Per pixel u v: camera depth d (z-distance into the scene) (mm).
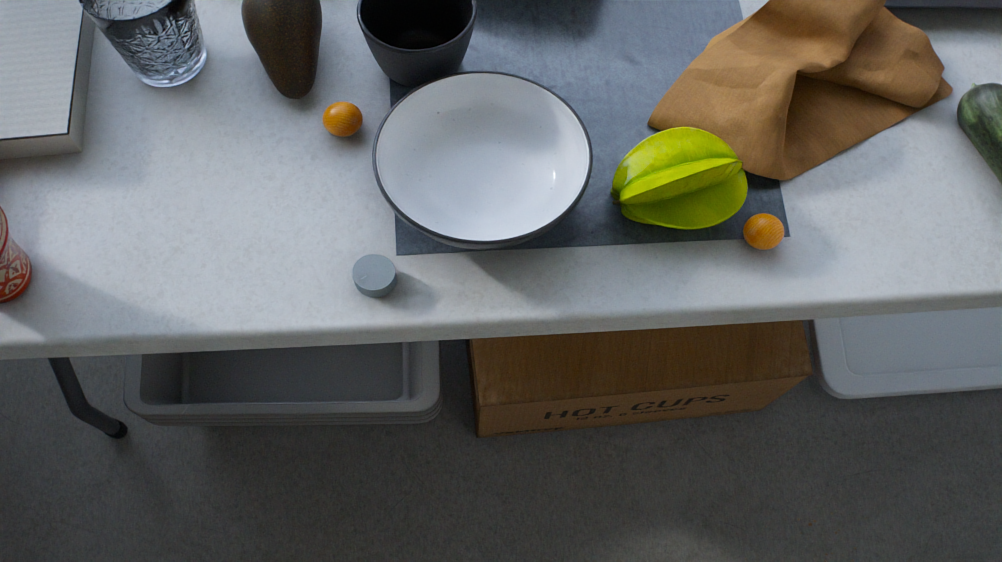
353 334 754
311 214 777
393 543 1401
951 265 783
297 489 1423
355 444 1450
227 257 762
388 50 740
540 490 1436
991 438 1484
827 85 836
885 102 831
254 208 778
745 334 1270
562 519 1422
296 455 1441
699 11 859
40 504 1396
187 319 743
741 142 785
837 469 1461
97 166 786
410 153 777
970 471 1465
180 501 1409
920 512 1440
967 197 805
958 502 1447
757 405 1437
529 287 763
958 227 795
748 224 764
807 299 768
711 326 1272
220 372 1419
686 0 862
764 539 1420
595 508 1430
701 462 1459
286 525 1404
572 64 833
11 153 778
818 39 815
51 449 1426
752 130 778
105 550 1377
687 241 781
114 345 744
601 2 858
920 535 1428
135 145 794
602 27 848
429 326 752
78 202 774
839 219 793
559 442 1462
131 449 1432
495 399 1229
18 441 1427
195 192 781
